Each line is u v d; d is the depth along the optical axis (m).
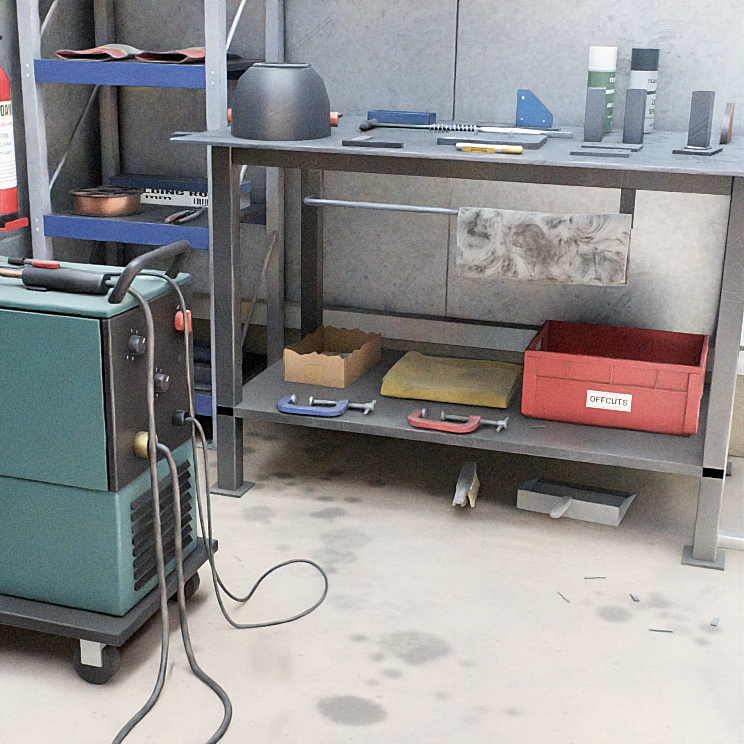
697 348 2.900
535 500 2.820
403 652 2.198
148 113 3.439
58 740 1.916
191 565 2.249
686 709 2.036
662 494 2.942
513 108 3.115
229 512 2.788
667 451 2.597
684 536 2.709
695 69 2.951
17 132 3.107
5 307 2.124
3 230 2.804
